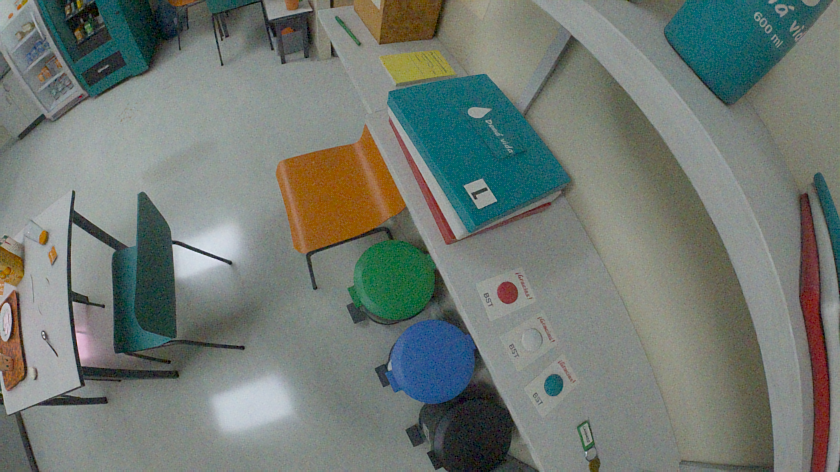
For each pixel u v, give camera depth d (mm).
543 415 349
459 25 557
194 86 1751
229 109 1725
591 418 357
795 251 81
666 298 360
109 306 1093
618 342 412
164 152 1509
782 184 110
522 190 381
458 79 445
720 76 98
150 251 671
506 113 435
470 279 404
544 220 467
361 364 1339
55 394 368
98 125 1446
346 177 1191
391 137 469
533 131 432
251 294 1347
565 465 325
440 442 896
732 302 254
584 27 110
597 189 429
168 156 1505
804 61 88
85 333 977
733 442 240
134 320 784
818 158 112
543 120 478
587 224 473
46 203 1105
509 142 407
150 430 931
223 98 1752
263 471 1031
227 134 1650
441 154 376
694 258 302
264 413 1149
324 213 1110
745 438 219
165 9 1752
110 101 1547
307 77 1952
